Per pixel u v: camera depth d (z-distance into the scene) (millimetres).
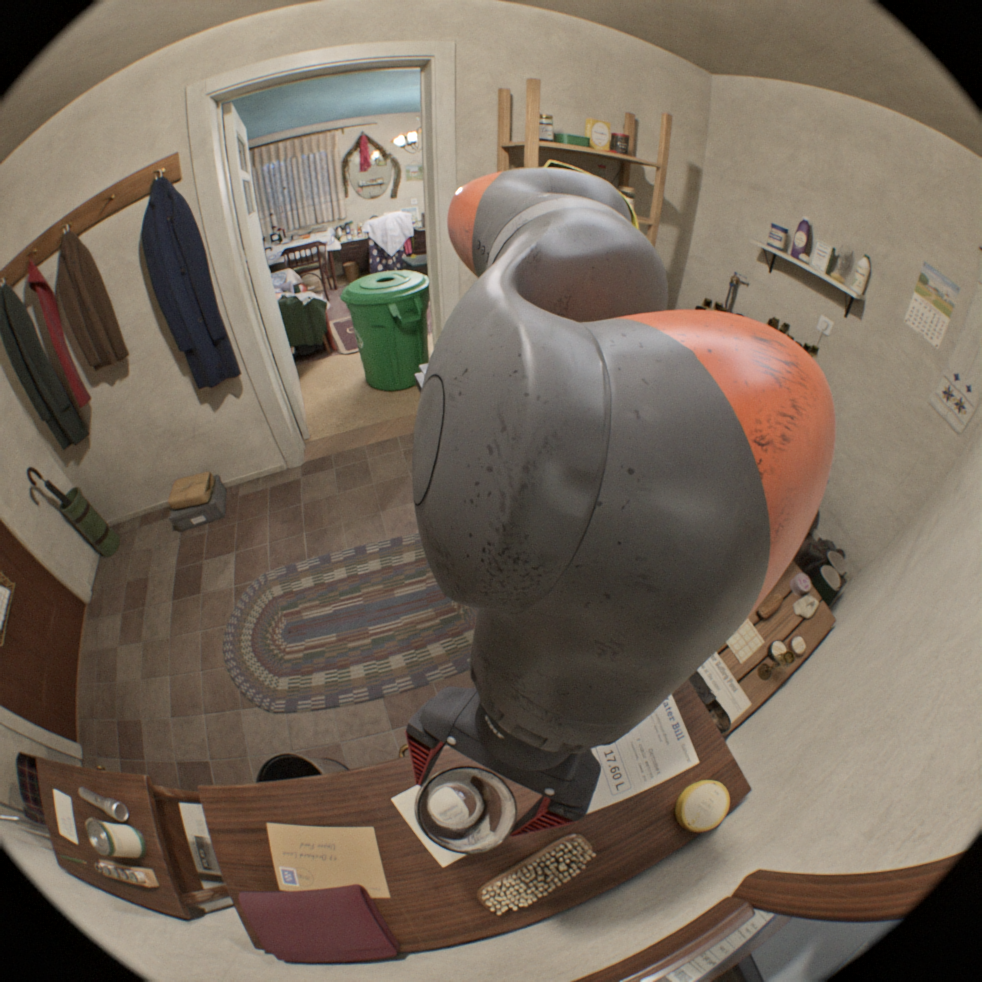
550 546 85
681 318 105
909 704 187
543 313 102
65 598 1079
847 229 945
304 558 1631
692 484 80
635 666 105
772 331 100
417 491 118
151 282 1056
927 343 762
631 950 118
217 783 852
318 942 157
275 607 1438
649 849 292
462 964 158
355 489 1940
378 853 298
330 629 1390
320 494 1911
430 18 709
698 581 84
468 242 316
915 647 279
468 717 190
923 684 187
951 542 387
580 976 98
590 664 110
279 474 2014
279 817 313
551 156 1363
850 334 1177
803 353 96
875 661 391
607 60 994
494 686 141
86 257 743
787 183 1123
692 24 567
